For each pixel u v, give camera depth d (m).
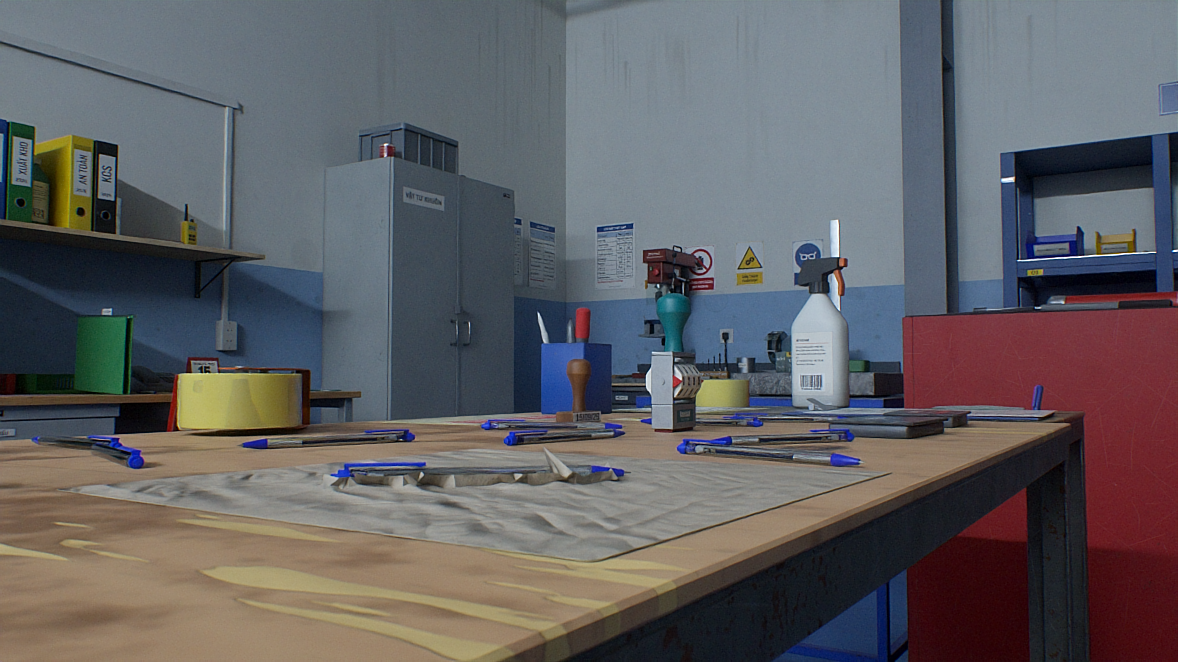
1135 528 1.926
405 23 4.887
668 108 5.733
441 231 4.406
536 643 0.182
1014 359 2.066
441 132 5.103
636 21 5.887
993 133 4.704
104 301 3.478
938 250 4.536
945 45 4.839
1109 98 4.429
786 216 5.285
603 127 5.988
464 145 5.265
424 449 0.659
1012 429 0.917
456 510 0.350
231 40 3.980
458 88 5.234
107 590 0.221
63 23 3.378
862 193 5.054
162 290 3.677
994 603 2.066
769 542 0.287
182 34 3.783
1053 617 1.040
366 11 4.652
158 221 3.671
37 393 2.909
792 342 1.586
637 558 0.261
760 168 5.384
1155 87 4.328
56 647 0.174
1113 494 1.951
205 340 3.833
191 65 3.814
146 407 3.070
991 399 2.088
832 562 0.339
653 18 5.820
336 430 0.899
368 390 4.167
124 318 2.854
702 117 5.603
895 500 0.408
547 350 1.306
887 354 4.943
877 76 5.037
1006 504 2.062
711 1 5.605
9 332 3.193
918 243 4.590
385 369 4.115
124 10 3.577
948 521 0.506
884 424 0.779
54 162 3.148
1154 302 2.036
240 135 4.005
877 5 5.054
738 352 5.409
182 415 0.812
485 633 0.184
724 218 5.495
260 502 0.372
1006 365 2.074
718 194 5.523
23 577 0.236
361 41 4.618
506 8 5.634
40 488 0.426
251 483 0.439
